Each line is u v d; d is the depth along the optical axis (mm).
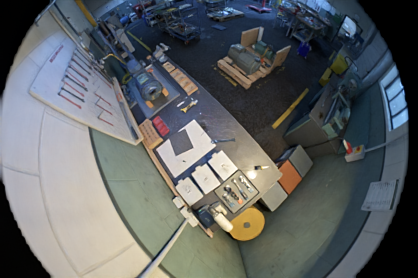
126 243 240
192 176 939
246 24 2768
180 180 858
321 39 2525
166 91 1116
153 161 933
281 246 626
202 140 1004
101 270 97
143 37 3128
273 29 2643
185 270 309
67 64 343
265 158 912
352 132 733
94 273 73
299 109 1856
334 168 808
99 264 108
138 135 847
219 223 602
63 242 68
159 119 1102
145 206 478
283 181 1225
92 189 275
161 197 669
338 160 815
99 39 1590
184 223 610
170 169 968
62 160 207
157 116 1083
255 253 757
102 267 107
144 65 1308
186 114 1087
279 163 1430
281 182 1225
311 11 1997
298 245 500
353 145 626
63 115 277
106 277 89
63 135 249
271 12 3161
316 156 1229
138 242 282
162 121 1063
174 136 1038
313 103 1692
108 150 496
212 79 2196
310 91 1929
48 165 144
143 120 1125
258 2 3674
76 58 464
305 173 1202
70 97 335
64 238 79
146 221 405
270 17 2961
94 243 148
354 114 817
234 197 818
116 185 404
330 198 598
